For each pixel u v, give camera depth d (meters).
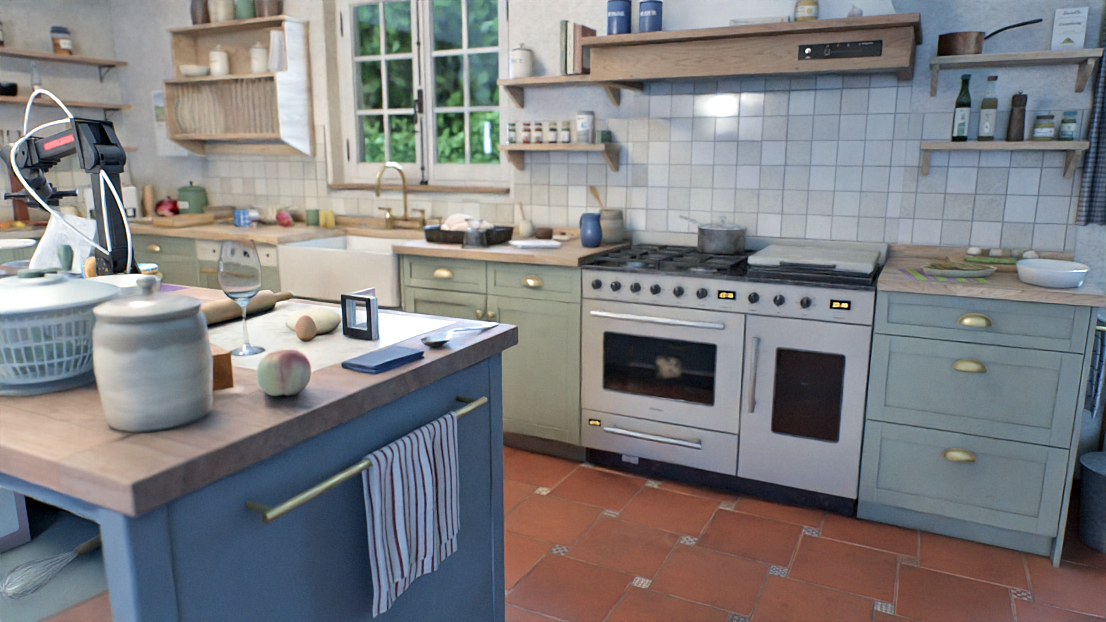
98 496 0.927
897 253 2.989
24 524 1.580
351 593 1.322
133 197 4.470
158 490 0.926
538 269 3.063
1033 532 2.406
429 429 1.380
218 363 1.236
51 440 1.024
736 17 2.745
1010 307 2.322
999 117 2.768
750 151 3.198
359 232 4.064
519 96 3.601
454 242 3.375
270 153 4.441
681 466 3.007
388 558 1.308
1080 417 2.290
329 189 4.325
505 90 3.507
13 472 1.012
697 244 3.138
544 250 3.156
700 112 3.265
